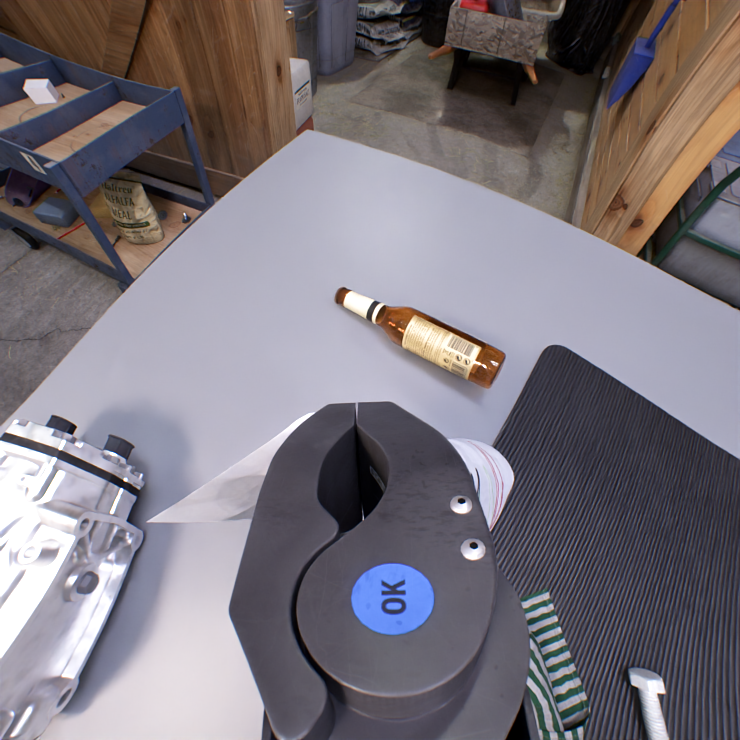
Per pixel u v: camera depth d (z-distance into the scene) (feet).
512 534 1.297
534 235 2.052
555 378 1.610
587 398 1.573
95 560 0.974
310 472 0.382
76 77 3.524
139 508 1.261
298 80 4.848
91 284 4.926
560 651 1.102
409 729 0.210
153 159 5.631
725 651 1.123
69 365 1.510
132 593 1.121
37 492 0.860
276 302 1.727
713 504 1.364
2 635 0.737
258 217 1.991
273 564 0.283
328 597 0.259
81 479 0.949
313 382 1.552
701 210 3.264
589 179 5.772
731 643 1.135
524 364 1.649
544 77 9.262
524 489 1.378
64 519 0.849
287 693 0.197
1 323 4.530
